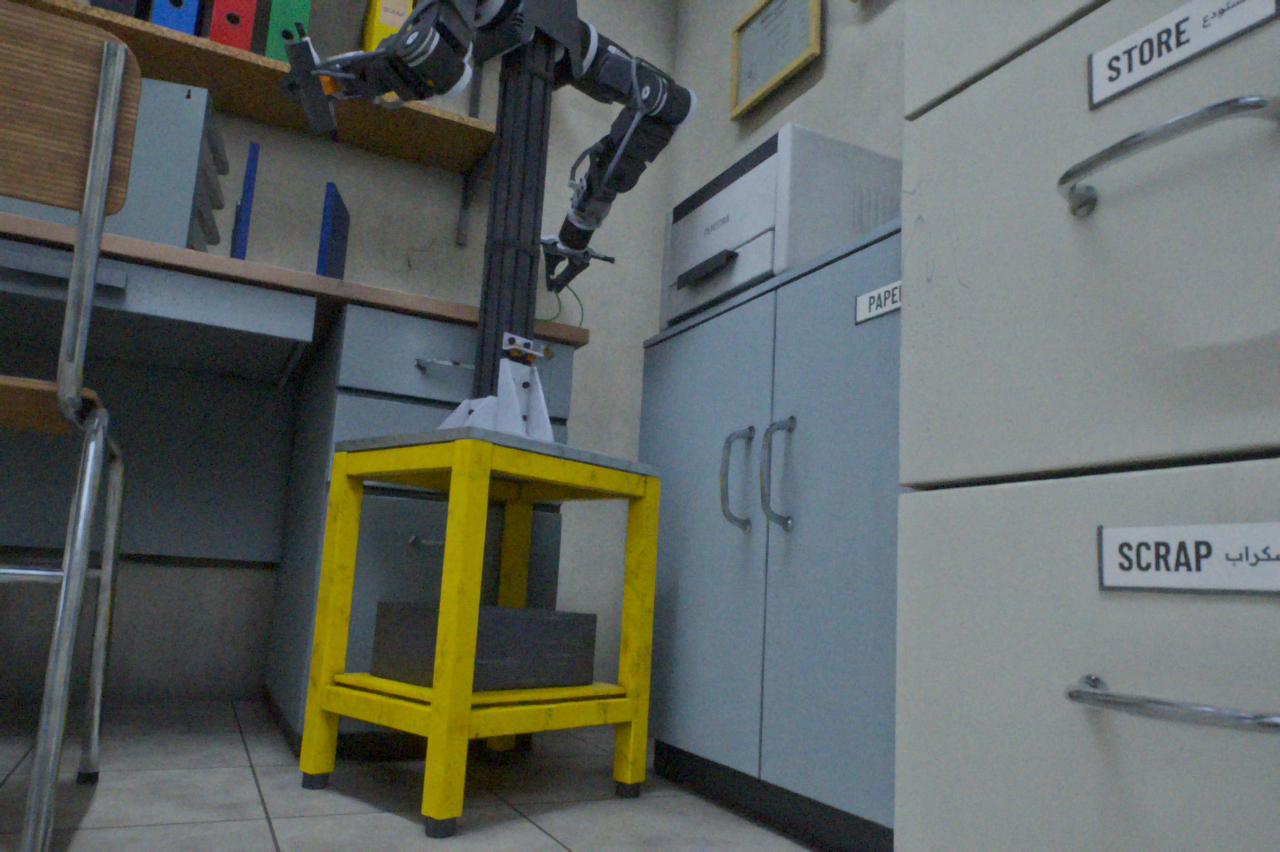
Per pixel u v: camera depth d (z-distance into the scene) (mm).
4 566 810
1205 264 504
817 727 1033
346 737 1427
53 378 1792
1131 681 514
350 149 2171
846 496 1036
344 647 1240
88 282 858
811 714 1045
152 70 1879
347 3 2208
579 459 1213
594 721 1209
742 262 1309
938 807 629
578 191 1532
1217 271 498
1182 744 484
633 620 1293
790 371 1166
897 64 1728
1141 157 548
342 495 1251
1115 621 527
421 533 1465
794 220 1230
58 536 1767
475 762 1438
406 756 1453
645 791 1305
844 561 1025
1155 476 516
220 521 1902
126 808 1054
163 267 1341
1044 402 590
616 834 1069
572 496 1418
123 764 1277
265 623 1969
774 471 1171
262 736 1549
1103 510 543
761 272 1261
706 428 1344
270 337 1405
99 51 873
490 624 1155
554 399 1599
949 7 717
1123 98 564
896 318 996
